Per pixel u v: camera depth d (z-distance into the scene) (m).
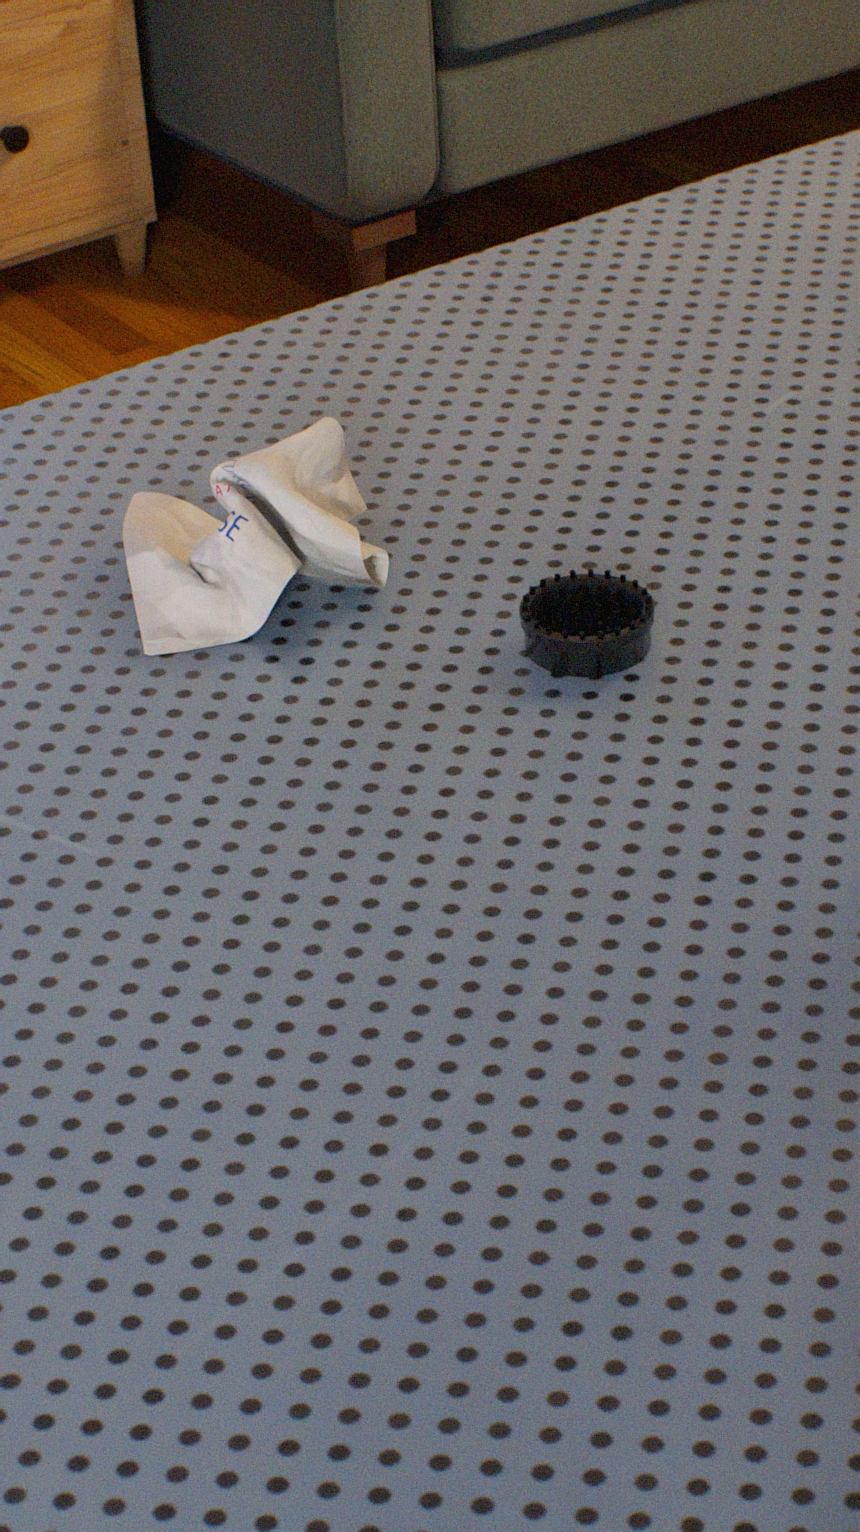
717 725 1.486
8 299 3.778
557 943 1.343
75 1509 1.072
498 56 3.581
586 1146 1.226
